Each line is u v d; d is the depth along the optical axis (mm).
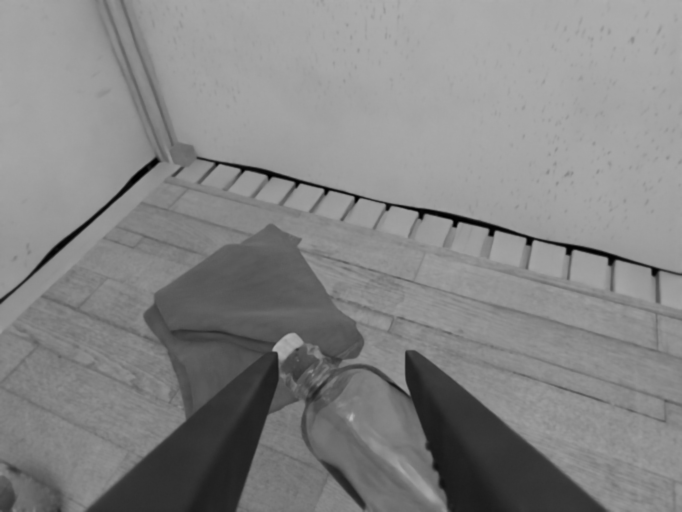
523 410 453
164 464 89
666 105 450
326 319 500
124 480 83
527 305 537
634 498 397
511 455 91
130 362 509
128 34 615
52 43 563
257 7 552
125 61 644
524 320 524
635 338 502
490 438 99
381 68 535
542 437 435
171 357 506
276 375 176
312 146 662
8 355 523
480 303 542
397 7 482
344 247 613
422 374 148
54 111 585
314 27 537
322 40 543
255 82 630
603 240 581
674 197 504
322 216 656
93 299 572
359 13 502
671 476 407
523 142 535
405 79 533
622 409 450
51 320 553
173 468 87
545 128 511
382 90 553
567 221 579
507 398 462
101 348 523
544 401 459
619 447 426
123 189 1956
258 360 168
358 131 609
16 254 586
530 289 553
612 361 485
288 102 628
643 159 494
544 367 483
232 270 565
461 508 97
